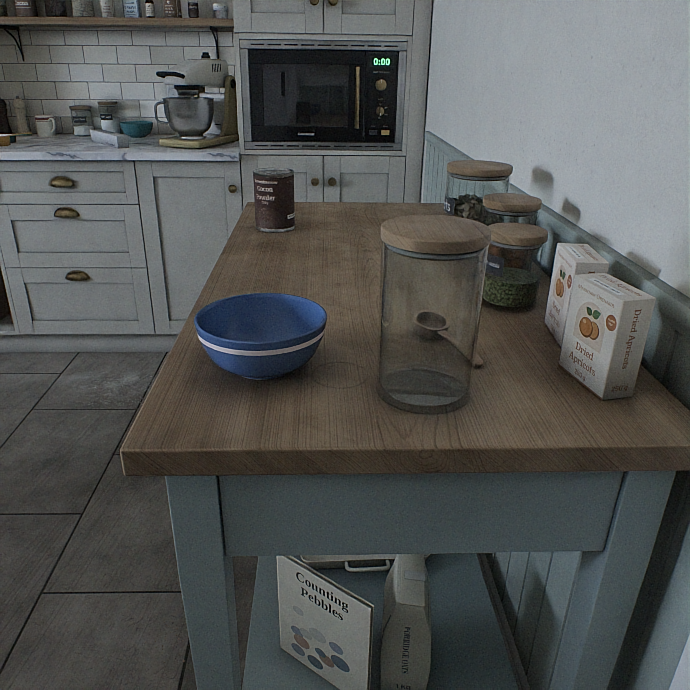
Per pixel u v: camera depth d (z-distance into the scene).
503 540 0.672
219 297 0.928
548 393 0.670
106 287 2.633
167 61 2.795
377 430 0.599
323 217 1.410
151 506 1.860
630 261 0.803
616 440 0.587
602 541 0.677
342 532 0.659
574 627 0.768
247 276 1.019
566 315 0.756
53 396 2.456
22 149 2.415
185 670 1.359
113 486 1.944
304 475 0.626
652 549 0.677
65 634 1.439
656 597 0.733
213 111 2.505
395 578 1.054
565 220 1.010
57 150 2.395
